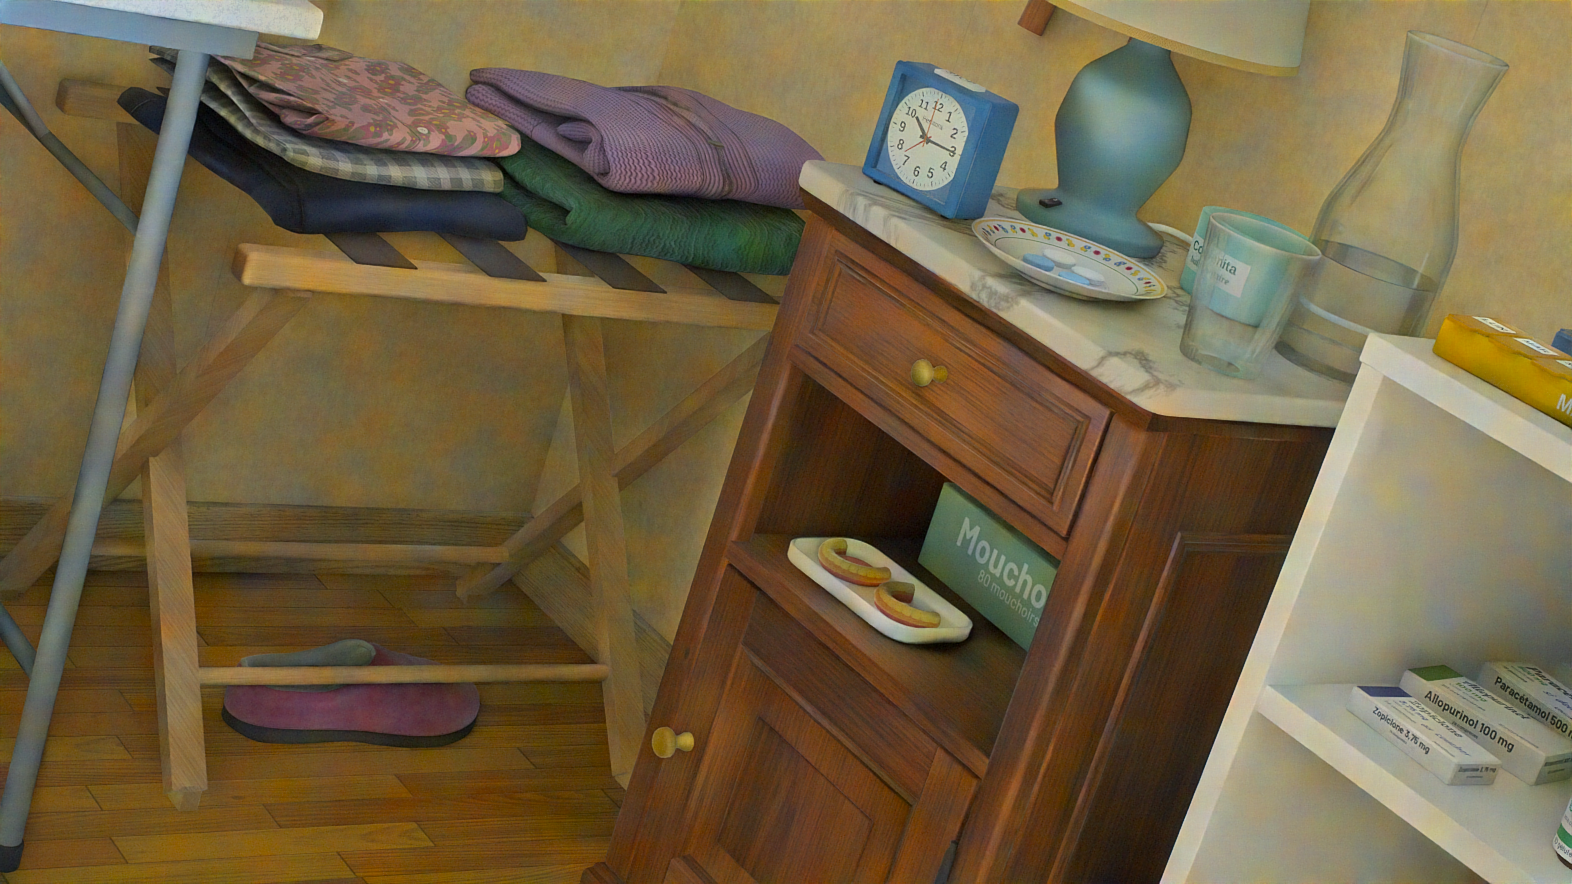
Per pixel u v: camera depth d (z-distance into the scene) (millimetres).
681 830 2101
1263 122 2122
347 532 2779
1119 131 1999
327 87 2225
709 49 2705
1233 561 1837
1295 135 2095
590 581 2802
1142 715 1853
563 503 2682
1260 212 2120
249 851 2234
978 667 1981
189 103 1906
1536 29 1923
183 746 2268
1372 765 1548
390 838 2325
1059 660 1783
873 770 1933
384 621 2731
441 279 2170
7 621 2112
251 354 2184
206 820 2259
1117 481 1747
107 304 2530
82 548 2011
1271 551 1854
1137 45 2017
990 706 1918
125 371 1968
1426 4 2001
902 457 2156
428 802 2405
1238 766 1633
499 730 2581
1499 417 1481
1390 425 1575
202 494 2677
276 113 2197
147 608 2596
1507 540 1691
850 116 2524
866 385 1950
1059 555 1787
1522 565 1712
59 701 2372
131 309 1952
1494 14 1953
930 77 1955
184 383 2215
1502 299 1935
